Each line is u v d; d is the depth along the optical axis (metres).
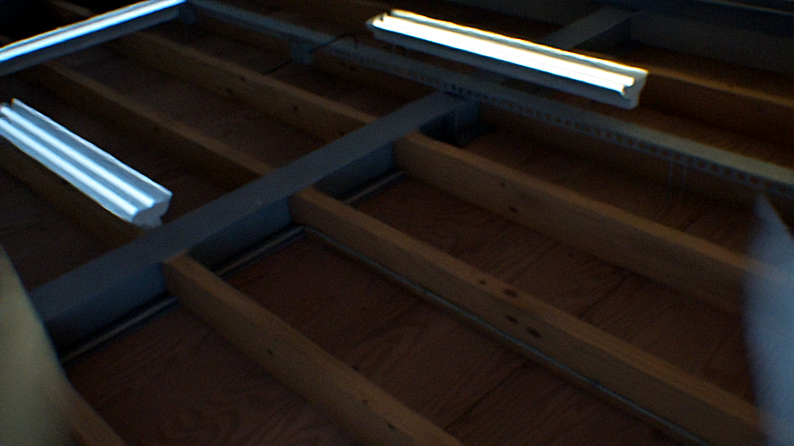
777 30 4.050
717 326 2.639
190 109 4.531
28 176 3.826
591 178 3.501
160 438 2.446
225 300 2.678
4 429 0.067
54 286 2.783
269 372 2.649
